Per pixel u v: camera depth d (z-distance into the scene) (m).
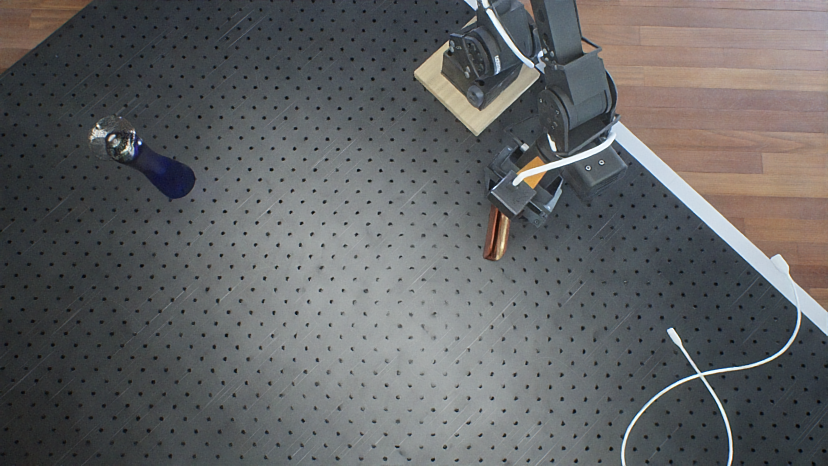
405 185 0.936
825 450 0.865
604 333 0.894
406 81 0.969
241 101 0.961
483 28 0.777
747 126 1.922
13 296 0.903
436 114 0.958
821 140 1.914
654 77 1.952
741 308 0.904
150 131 0.950
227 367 0.882
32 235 0.918
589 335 0.894
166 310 0.897
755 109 1.933
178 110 0.957
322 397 0.875
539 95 0.684
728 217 1.865
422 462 0.859
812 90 1.946
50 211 0.925
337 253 0.915
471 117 0.940
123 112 0.956
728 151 1.906
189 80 0.967
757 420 0.872
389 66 0.973
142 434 0.864
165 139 0.948
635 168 0.943
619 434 0.867
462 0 0.996
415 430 0.867
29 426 0.865
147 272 0.908
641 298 0.905
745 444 0.866
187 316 0.896
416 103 0.962
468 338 0.892
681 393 0.879
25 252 0.913
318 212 0.927
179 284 0.905
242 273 0.909
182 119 0.954
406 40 0.982
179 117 0.965
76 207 0.926
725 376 0.884
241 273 0.908
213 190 0.933
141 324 0.893
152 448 0.860
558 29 0.615
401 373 0.882
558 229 0.924
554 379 0.881
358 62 0.974
